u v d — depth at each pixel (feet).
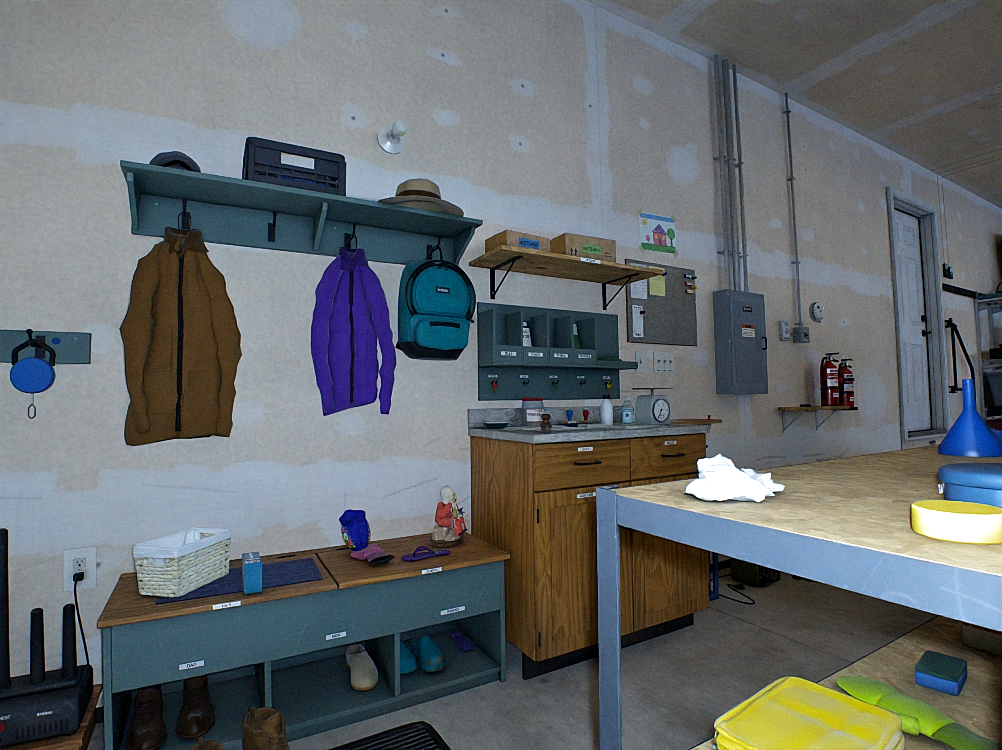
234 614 4.759
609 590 2.176
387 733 5.108
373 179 7.000
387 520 6.846
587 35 9.047
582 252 7.647
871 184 13.871
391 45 7.224
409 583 5.603
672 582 6.977
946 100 12.004
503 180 8.018
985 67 10.688
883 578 1.283
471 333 7.605
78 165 5.383
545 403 8.176
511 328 7.675
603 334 8.774
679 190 9.979
